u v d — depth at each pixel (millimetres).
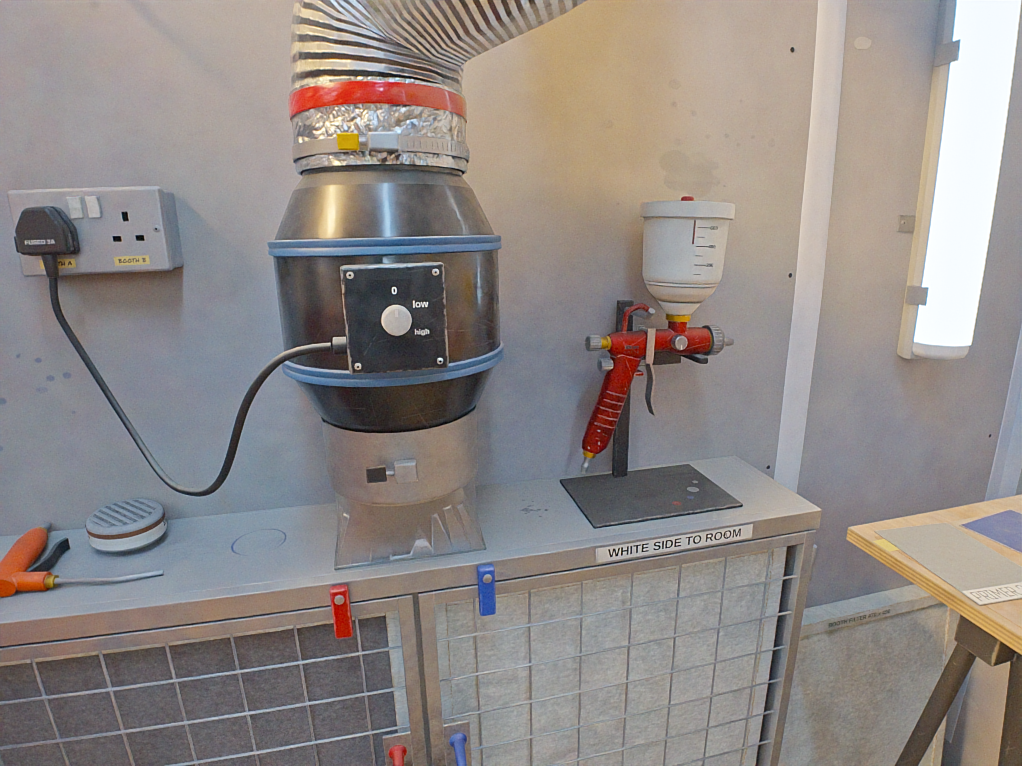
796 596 717
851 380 882
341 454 534
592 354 767
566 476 801
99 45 555
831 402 883
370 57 438
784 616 752
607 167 710
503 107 663
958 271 784
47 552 613
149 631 530
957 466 988
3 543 630
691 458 846
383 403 490
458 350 495
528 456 782
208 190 613
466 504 583
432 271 419
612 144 704
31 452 633
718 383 825
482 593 591
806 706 956
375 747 661
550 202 704
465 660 661
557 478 795
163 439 665
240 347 661
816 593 979
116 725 576
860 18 739
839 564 975
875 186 807
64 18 542
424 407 504
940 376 925
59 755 571
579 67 672
